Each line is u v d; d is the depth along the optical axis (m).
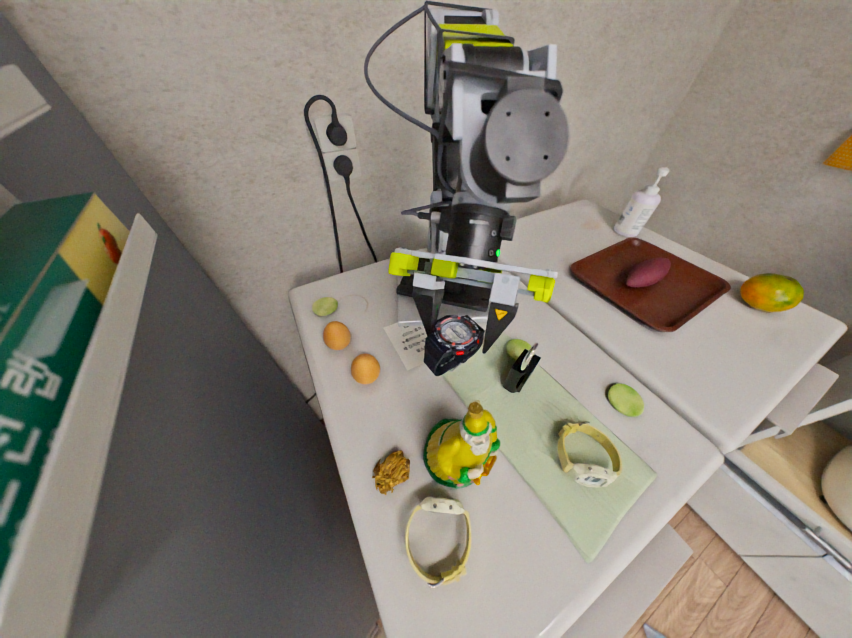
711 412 0.387
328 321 0.495
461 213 0.248
